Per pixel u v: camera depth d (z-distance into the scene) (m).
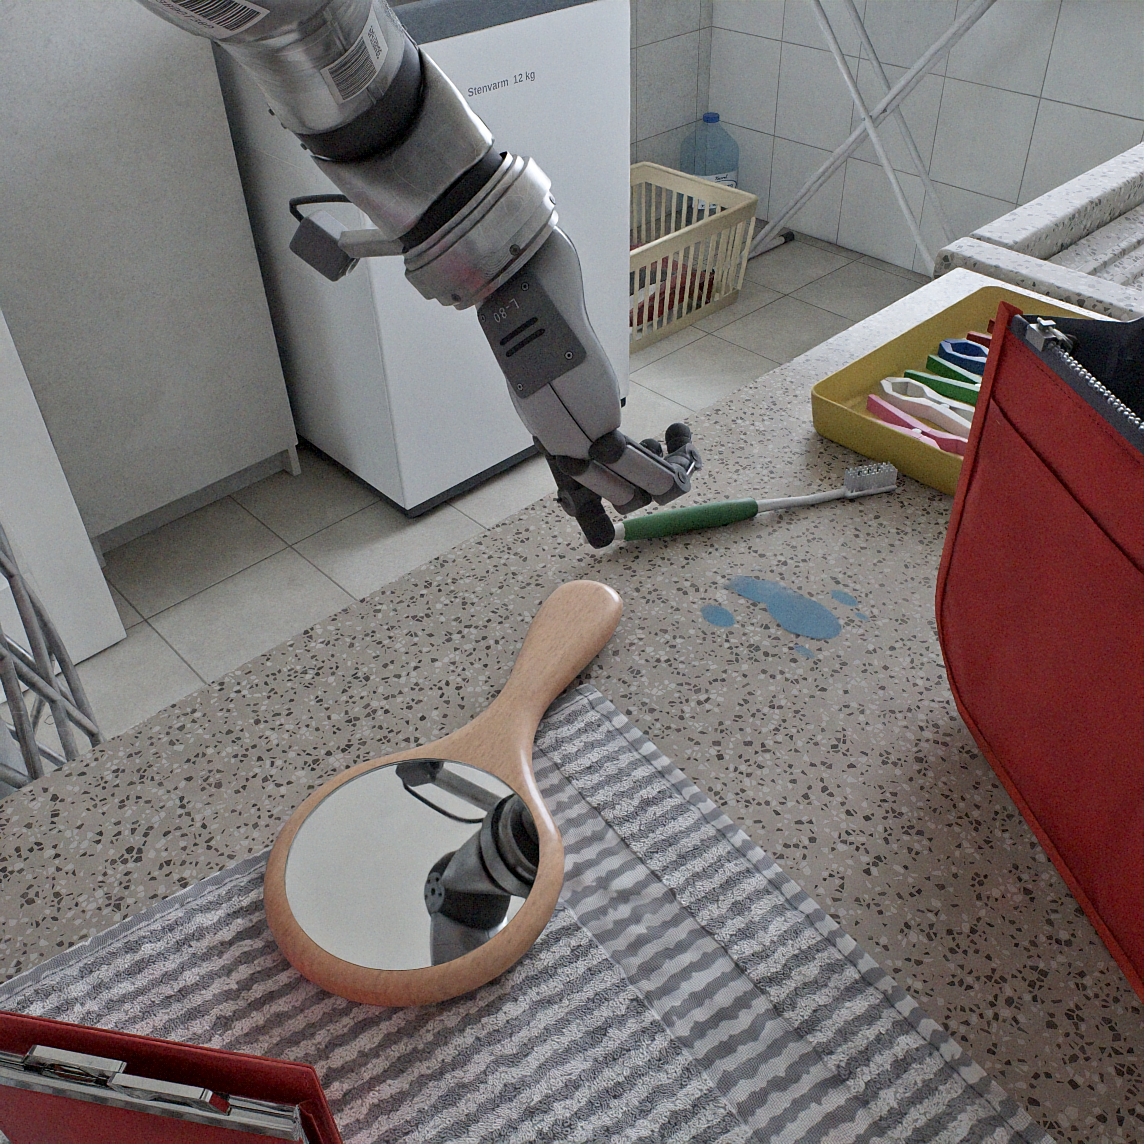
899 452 0.642
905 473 0.648
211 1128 0.296
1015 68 2.501
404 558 2.058
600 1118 0.364
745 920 0.420
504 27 1.741
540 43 1.803
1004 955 0.410
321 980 0.395
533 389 0.430
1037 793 0.435
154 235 1.823
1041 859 0.442
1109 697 0.377
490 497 2.201
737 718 0.507
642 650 0.544
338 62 0.306
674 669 0.533
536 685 0.502
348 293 1.869
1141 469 0.351
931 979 0.403
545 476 2.252
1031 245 0.922
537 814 0.446
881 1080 0.371
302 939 0.404
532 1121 0.364
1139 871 0.375
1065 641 0.399
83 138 1.675
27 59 1.572
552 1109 0.367
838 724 0.502
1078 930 0.416
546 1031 0.388
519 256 0.404
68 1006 0.401
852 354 0.768
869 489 0.633
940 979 0.403
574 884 0.435
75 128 1.661
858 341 0.782
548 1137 0.360
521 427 2.200
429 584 0.588
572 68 1.873
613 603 0.545
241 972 0.410
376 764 0.468
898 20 2.656
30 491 1.657
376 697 0.524
